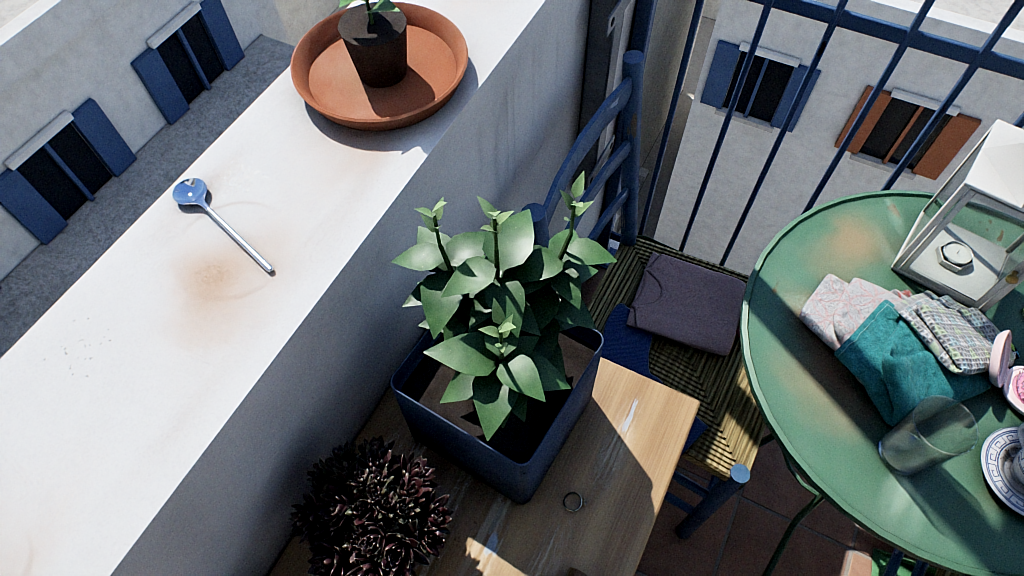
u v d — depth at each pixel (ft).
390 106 2.262
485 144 2.596
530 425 2.123
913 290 3.151
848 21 3.400
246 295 1.905
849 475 2.705
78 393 1.755
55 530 1.577
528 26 2.527
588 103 3.585
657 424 2.550
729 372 3.901
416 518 1.986
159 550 1.666
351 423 2.464
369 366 2.410
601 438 2.524
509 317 1.548
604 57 3.295
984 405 2.856
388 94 2.292
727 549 4.790
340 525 1.936
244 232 2.020
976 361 2.739
